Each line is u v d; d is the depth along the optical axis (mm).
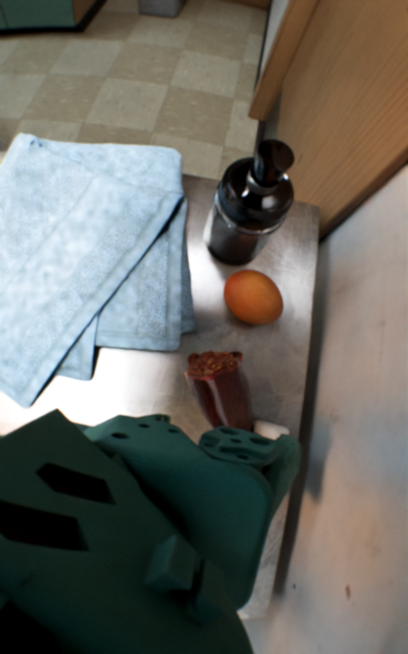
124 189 257
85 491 55
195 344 295
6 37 1167
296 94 870
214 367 251
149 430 85
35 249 246
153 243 273
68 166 247
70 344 248
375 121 250
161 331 271
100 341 263
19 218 240
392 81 359
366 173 262
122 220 259
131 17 1321
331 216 327
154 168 288
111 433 78
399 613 145
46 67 1189
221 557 71
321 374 326
